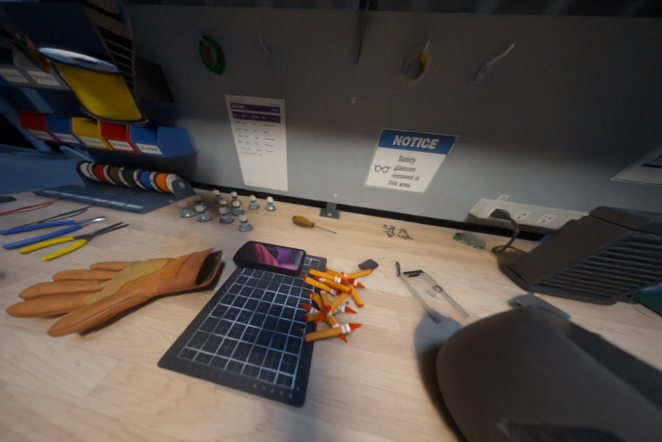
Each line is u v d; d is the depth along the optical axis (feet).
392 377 0.675
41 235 1.156
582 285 1.072
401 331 0.843
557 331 0.350
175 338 0.723
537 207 1.473
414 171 1.526
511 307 1.042
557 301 1.122
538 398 0.335
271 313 0.854
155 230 1.396
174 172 2.079
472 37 0.978
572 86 1.028
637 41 0.885
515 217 1.523
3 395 0.538
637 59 0.921
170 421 0.524
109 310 0.687
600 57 0.940
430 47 1.032
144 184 1.911
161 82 1.361
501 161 1.354
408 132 1.338
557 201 1.471
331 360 0.706
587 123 1.120
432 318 0.923
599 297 1.102
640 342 0.915
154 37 1.252
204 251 0.904
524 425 0.350
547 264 1.075
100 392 0.564
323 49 1.126
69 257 1.059
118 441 0.483
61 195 1.687
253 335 0.756
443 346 0.646
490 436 0.411
